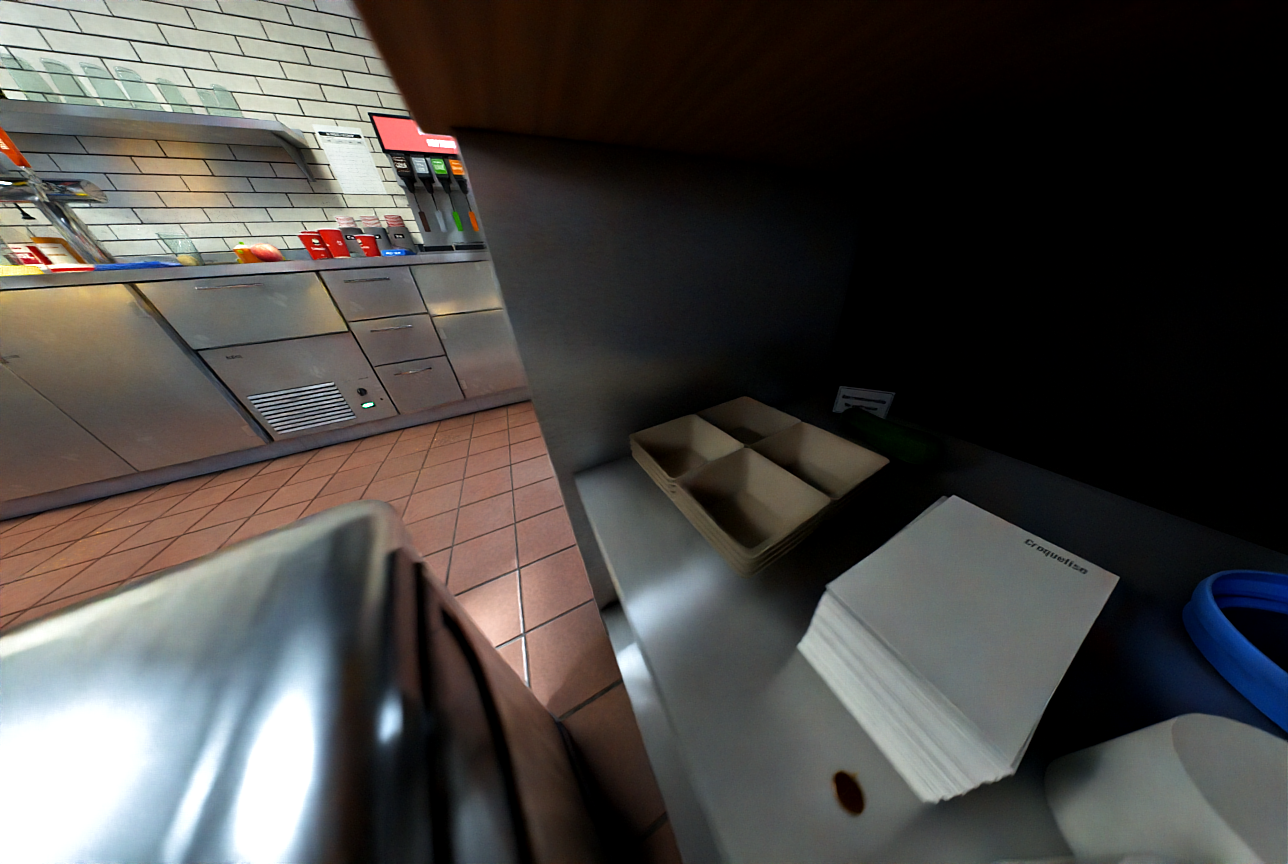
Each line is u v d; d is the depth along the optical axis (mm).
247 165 1369
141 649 119
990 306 368
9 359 946
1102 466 322
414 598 169
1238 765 101
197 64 1196
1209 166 230
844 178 409
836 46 158
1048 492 327
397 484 1204
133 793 82
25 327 936
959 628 147
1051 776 145
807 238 426
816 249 443
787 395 574
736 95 201
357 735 99
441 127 216
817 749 163
